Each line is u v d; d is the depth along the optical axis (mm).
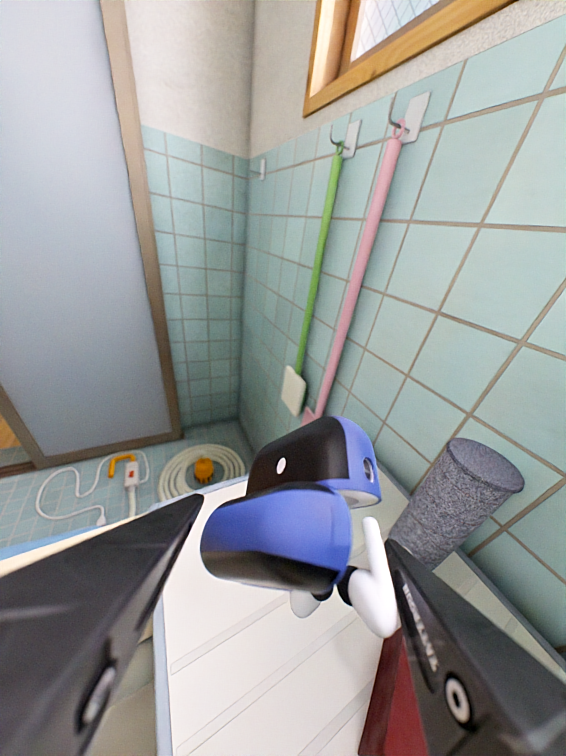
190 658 199
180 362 1048
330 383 510
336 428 79
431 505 229
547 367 231
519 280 240
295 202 573
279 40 541
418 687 56
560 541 239
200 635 212
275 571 52
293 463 84
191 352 1047
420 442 364
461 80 259
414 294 341
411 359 359
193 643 207
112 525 286
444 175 287
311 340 593
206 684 190
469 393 295
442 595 63
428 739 50
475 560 315
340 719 185
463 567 297
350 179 415
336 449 74
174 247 815
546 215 218
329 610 241
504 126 234
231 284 969
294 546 51
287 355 720
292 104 531
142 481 961
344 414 518
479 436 292
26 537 751
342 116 411
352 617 238
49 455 940
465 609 60
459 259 285
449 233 291
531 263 231
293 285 634
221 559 66
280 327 737
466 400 299
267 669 201
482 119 248
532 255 230
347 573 76
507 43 224
